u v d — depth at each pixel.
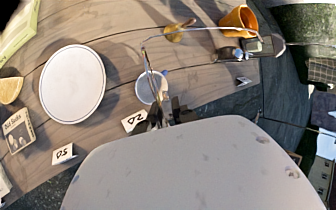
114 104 0.311
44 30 0.105
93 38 0.221
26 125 0.129
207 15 0.402
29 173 0.146
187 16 0.359
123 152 0.051
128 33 0.275
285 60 2.879
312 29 1.738
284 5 1.581
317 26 1.539
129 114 0.344
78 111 0.244
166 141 0.053
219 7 0.421
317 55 2.434
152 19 0.299
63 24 0.143
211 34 0.439
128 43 0.286
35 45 0.102
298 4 1.332
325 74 0.999
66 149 0.231
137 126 0.093
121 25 0.254
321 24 1.385
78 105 0.243
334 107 1.047
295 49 2.847
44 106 0.170
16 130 0.101
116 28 0.249
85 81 0.241
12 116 0.086
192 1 0.347
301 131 7.329
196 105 0.480
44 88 0.162
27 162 0.144
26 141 0.131
